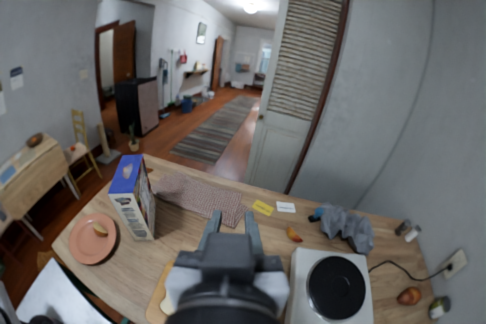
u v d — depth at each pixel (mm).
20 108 549
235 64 6797
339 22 654
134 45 2241
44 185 756
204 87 4945
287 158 1294
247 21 4820
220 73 6731
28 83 558
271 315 63
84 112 1472
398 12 380
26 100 600
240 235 110
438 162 427
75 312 138
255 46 6159
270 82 1023
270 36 5769
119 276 280
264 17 3947
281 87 1027
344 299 255
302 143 1199
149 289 282
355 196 1108
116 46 2204
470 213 179
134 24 1851
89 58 1231
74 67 1078
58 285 163
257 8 3196
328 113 858
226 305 60
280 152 1284
